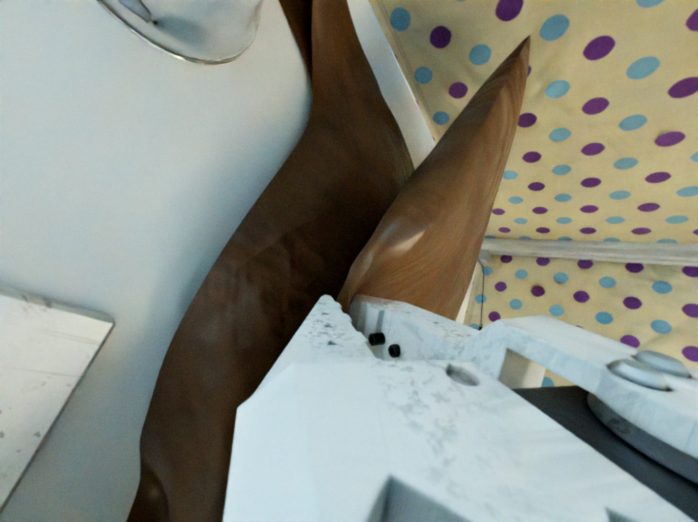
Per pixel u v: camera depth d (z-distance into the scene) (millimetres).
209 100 139
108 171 112
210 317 125
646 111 223
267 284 140
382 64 239
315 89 179
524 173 320
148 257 125
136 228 121
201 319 124
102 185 111
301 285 153
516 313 412
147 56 119
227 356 125
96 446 116
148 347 127
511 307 419
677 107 214
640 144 247
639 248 354
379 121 222
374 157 205
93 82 107
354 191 186
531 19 197
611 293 363
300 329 64
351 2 206
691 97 205
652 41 186
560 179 310
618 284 363
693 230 310
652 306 337
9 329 88
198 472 116
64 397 99
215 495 115
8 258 95
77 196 106
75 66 103
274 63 163
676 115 218
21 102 94
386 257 97
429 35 227
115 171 114
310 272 158
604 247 376
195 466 117
